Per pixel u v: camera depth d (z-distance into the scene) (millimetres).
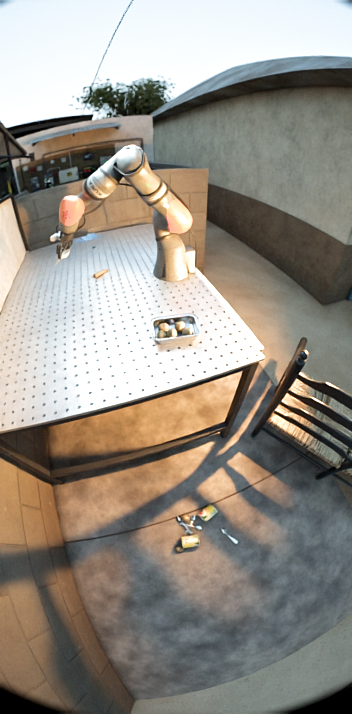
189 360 956
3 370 917
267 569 919
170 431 1657
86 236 2016
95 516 1204
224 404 1804
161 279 1383
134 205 2115
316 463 1242
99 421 1707
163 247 1272
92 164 3334
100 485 1360
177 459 1506
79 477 1388
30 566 618
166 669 399
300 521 1117
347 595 610
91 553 1019
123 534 1132
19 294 1369
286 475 1367
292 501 1228
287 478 1350
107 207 2033
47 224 1908
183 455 1526
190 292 1293
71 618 554
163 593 852
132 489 1353
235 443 1573
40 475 1214
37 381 881
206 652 506
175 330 1018
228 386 1921
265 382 1934
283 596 753
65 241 1095
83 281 1419
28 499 942
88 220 2054
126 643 555
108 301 1261
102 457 1506
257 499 1273
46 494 1171
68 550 1010
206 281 1380
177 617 724
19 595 413
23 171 2883
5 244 1401
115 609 747
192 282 1367
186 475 1424
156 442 1597
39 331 1105
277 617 642
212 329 1082
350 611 494
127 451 1545
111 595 820
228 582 889
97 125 2787
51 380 886
